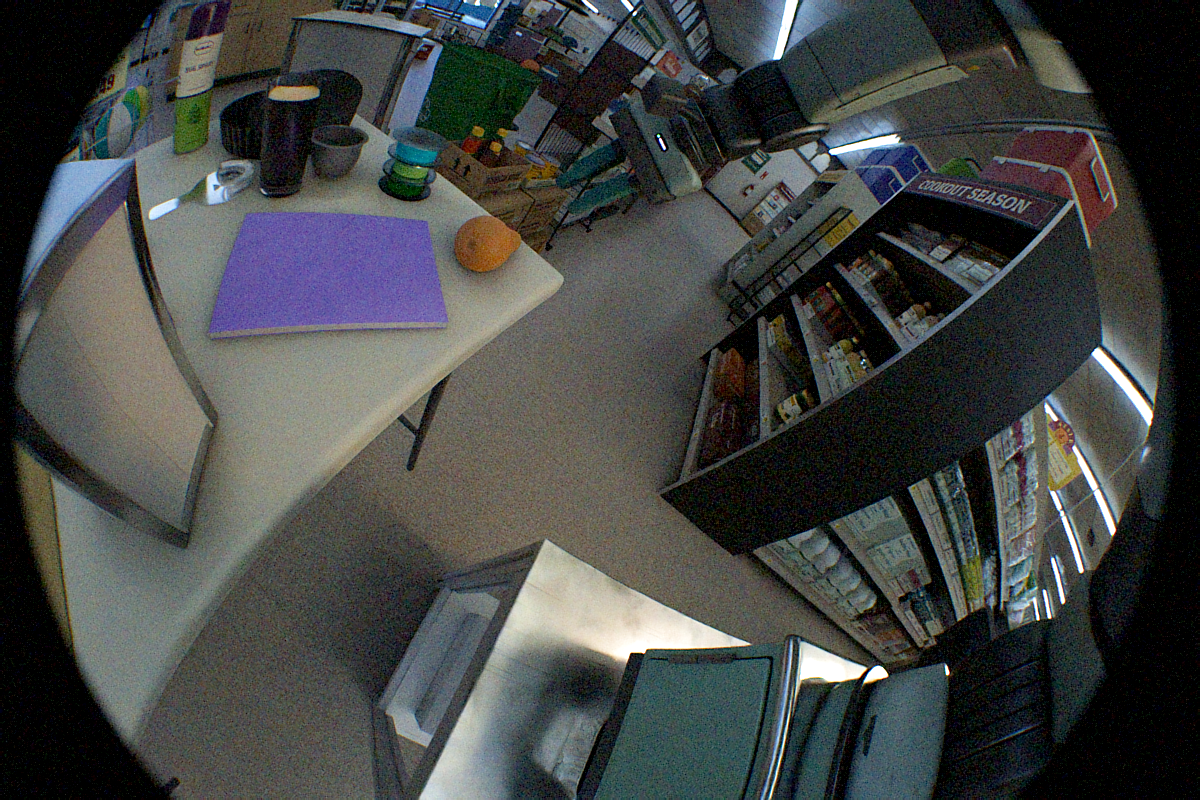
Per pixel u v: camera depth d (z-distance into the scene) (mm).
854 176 2099
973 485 1175
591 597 355
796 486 1097
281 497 164
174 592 78
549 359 1456
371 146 390
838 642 1634
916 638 1466
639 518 1288
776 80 173
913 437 797
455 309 335
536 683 267
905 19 51
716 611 1244
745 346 2111
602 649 324
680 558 1294
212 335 161
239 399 167
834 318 1435
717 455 1337
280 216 236
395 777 212
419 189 383
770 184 7921
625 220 2972
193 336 151
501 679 253
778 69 167
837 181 2276
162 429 82
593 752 212
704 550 1393
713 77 6615
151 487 70
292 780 226
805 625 1525
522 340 1421
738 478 1184
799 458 1029
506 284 401
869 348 1529
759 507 1226
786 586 1600
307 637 501
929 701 86
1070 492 1698
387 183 362
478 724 214
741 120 210
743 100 204
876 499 977
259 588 483
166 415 86
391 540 766
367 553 710
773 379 1434
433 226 379
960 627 523
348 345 246
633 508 1298
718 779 119
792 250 2739
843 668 174
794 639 168
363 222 302
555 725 247
